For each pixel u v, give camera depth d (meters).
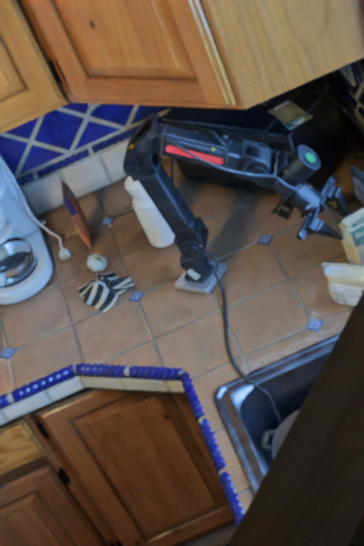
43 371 2.455
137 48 2.144
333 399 0.452
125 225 2.762
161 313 2.468
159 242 2.625
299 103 2.532
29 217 2.768
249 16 2.034
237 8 2.018
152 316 2.471
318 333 2.264
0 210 2.560
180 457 2.734
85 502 2.771
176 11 2.018
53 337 2.531
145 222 2.587
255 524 0.419
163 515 2.852
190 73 2.136
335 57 2.138
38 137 2.777
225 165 2.229
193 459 2.755
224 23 2.029
